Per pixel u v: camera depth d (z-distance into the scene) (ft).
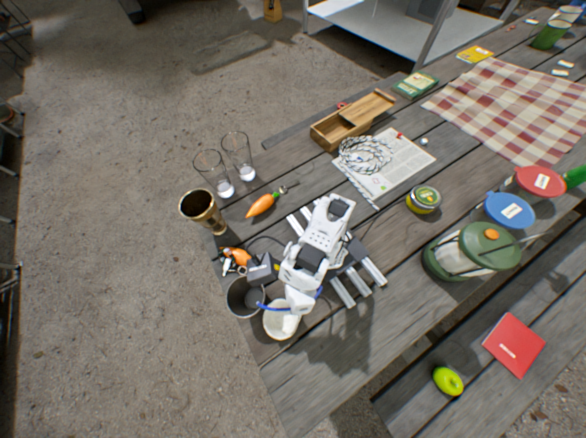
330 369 1.474
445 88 2.775
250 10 10.985
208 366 3.594
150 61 9.271
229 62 8.562
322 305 1.676
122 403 3.460
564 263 2.557
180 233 4.910
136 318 4.086
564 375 3.116
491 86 2.658
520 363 2.128
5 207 5.833
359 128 2.420
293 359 1.523
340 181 2.241
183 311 4.066
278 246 1.953
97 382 3.636
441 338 2.369
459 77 2.824
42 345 4.012
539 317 2.335
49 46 11.230
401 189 2.122
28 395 3.640
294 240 1.966
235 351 3.663
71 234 5.192
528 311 2.358
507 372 2.128
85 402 3.514
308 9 8.490
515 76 2.676
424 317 1.571
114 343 3.908
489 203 1.730
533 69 2.826
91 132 7.152
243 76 7.948
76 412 3.461
